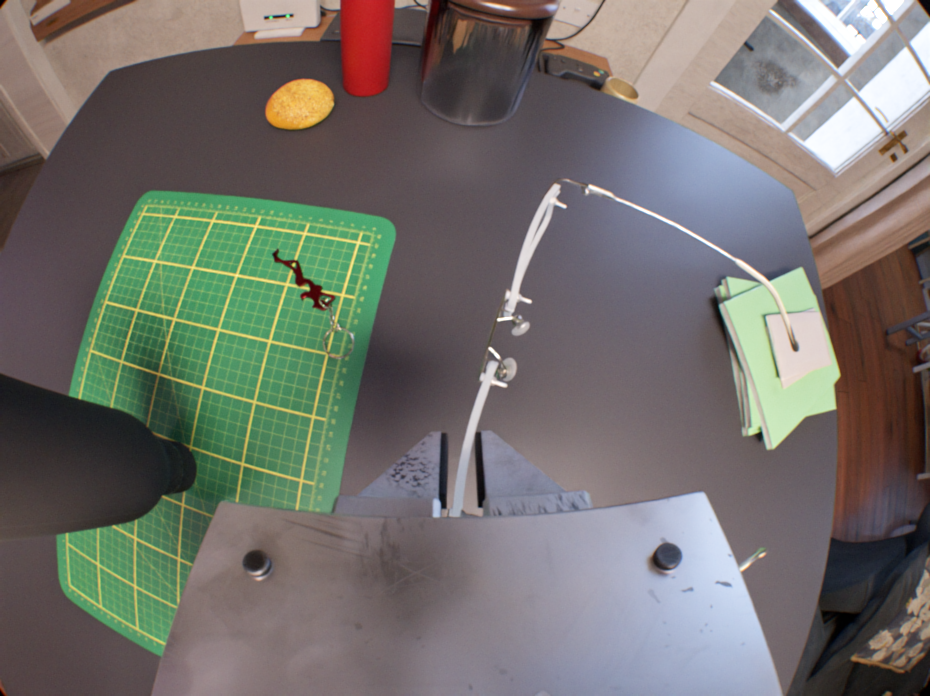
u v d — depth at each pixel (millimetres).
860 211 895
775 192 491
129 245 294
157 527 240
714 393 360
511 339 336
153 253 297
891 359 1702
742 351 352
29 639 136
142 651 198
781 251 449
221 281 304
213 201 321
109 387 259
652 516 72
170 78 358
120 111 333
